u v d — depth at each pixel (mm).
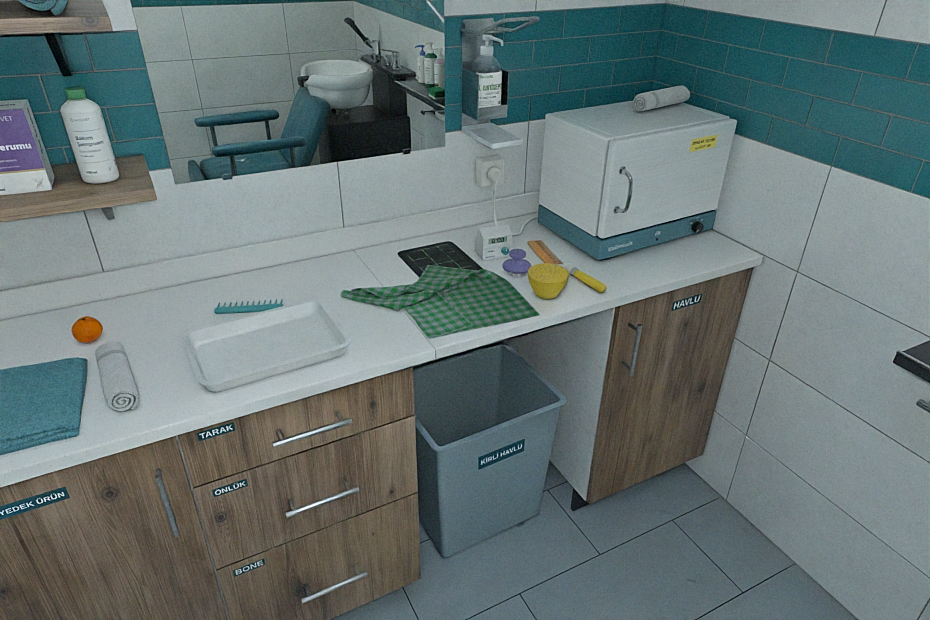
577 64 1950
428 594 1936
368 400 1458
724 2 1810
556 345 2051
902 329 1582
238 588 1540
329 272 1751
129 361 1396
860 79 1536
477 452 1847
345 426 1462
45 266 1524
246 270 1746
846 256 1663
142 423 1231
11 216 1239
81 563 1305
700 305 1885
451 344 1471
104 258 1575
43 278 1534
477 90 1731
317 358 1388
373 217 1863
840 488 1844
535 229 2012
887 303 1599
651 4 1976
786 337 1882
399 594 1935
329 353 1397
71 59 1365
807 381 1854
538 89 1924
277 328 1507
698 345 1976
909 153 1477
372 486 1593
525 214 2108
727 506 2245
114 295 1616
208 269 1696
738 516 2210
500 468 1945
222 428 1310
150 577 1402
